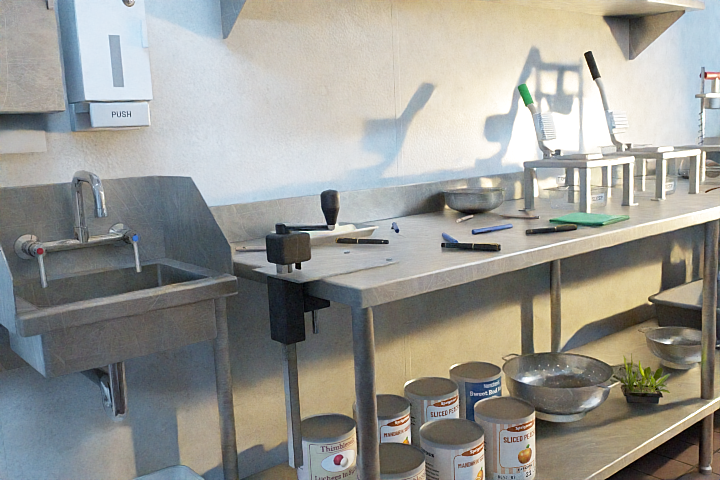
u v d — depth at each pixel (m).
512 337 2.641
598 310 3.003
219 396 1.786
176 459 1.799
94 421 1.656
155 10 1.666
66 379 1.606
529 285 2.680
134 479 1.656
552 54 2.651
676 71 3.254
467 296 2.459
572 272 2.855
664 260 3.332
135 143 1.662
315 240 1.709
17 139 1.455
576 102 2.775
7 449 1.538
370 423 1.322
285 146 1.929
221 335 1.761
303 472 1.738
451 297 2.407
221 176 1.813
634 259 3.156
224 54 1.789
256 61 1.850
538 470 1.854
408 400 1.912
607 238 1.712
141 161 1.675
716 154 3.530
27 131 1.465
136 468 1.732
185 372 1.795
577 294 2.891
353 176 2.090
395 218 2.170
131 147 1.657
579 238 1.640
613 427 2.093
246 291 1.889
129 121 1.533
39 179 1.533
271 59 1.878
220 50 1.781
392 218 2.173
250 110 1.851
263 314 1.930
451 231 1.838
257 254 1.623
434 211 2.287
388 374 2.249
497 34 2.444
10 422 1.537
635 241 3.149
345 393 2.141
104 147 1.617
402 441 1.848
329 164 2.030
